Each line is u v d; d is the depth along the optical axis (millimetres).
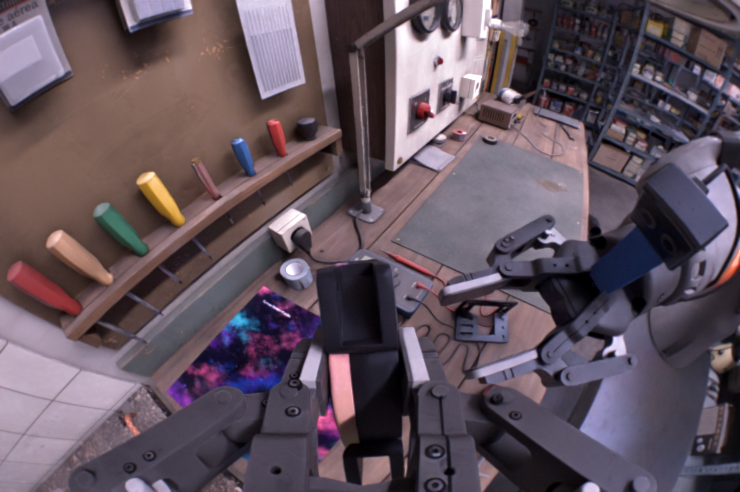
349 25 355
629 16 1282
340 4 327
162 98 246
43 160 167
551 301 142
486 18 427
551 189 701
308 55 373
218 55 266
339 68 442
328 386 90
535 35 3366
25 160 149
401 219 662
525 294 485
